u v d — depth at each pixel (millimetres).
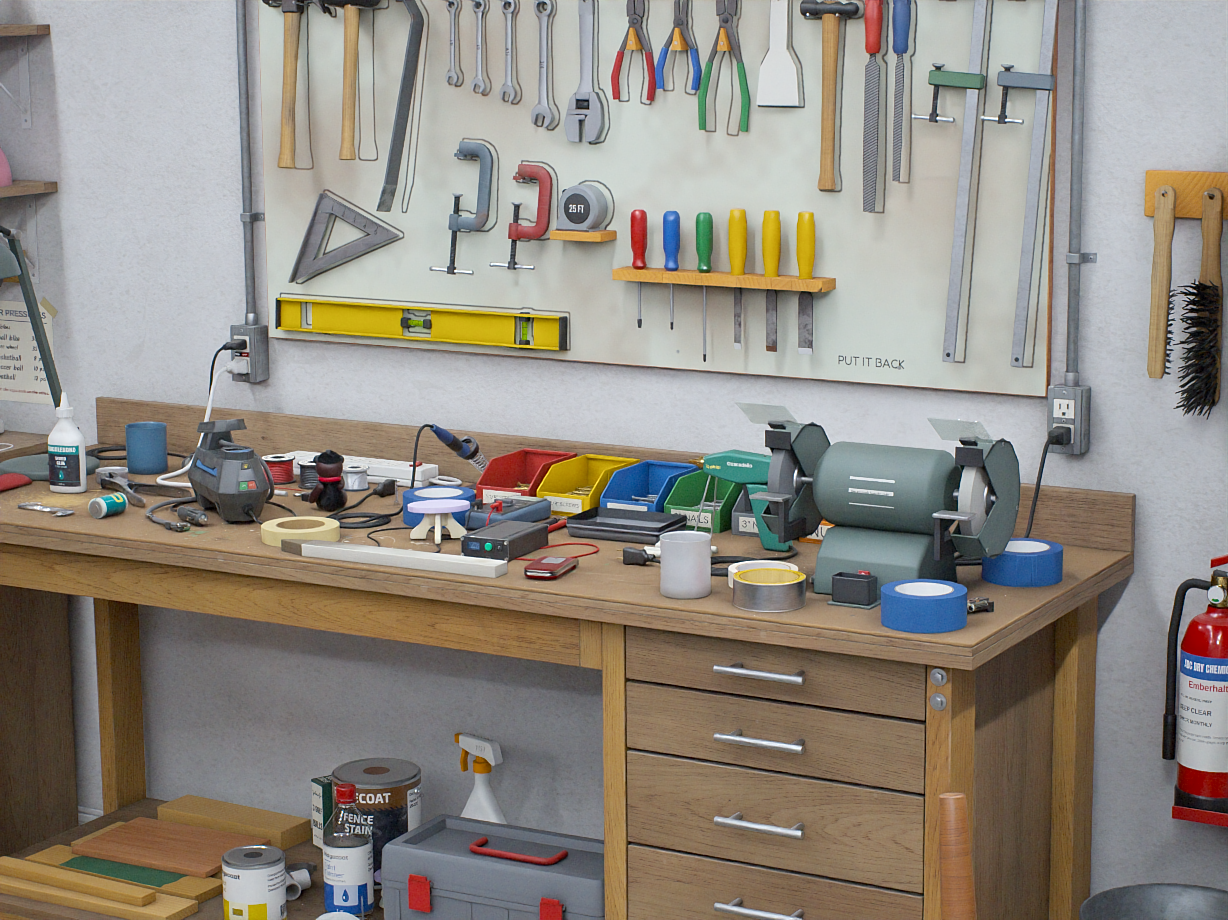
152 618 5208
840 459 3871
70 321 5187
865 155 4238
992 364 4218
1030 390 4193
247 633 5094
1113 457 4162
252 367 4924
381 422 4854
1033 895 4144
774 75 4310
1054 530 4194
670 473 4515
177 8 4930
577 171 4539
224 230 4961
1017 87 4098
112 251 5105
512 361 4690
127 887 4619
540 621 3996
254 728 5125
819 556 3879
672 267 4433
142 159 5031
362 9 4703
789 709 3809
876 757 3752
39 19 5100
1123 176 4078
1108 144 4082
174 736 5230
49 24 5088
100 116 5064
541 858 4267
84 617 5297
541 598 3928
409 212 4725
